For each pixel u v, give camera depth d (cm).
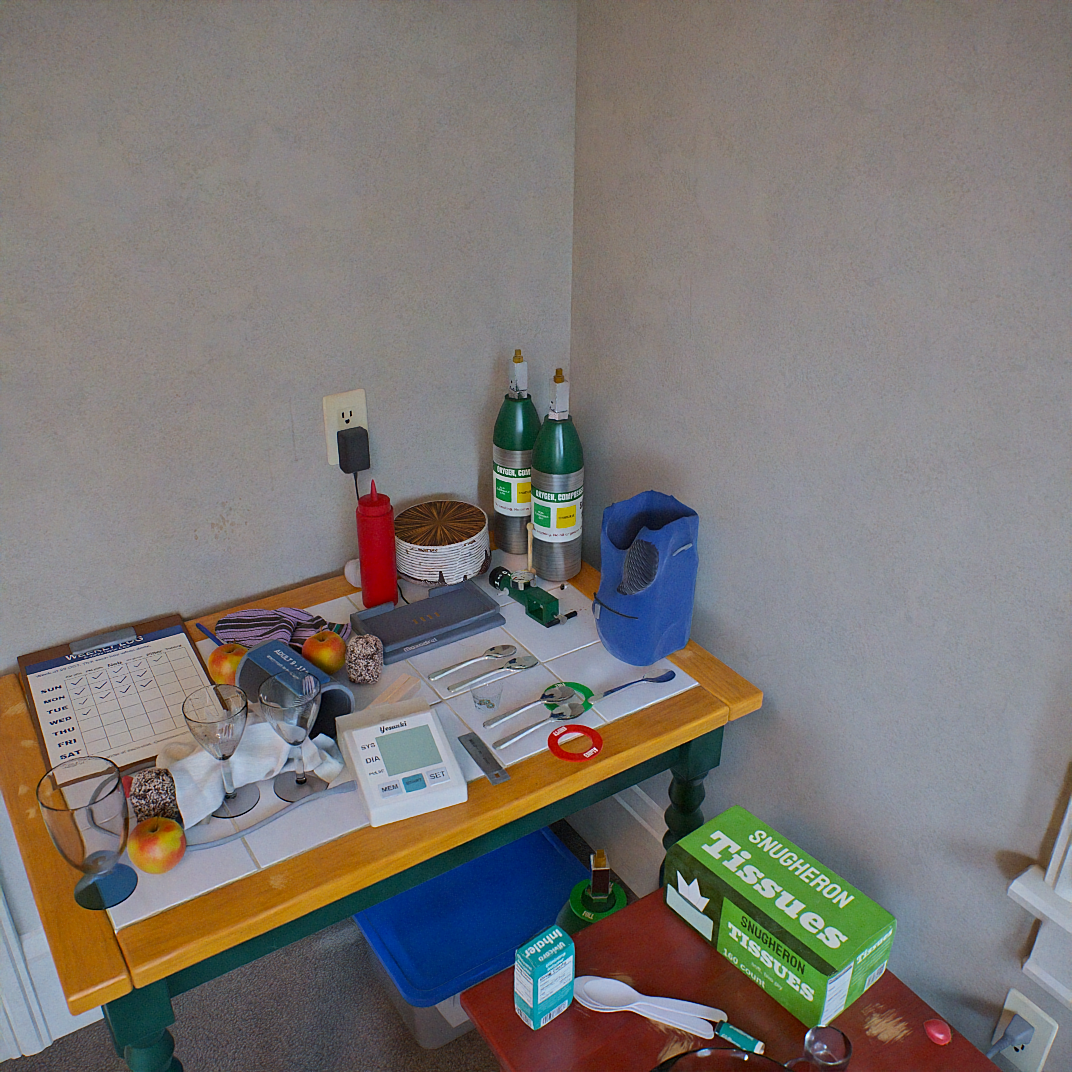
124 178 133.8
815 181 129.2
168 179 136.8
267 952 121.3
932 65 111.8
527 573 163.7
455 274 165.6
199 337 147.5
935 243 117.3
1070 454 110.1
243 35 134.6
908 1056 105.0
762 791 170.0
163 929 109.1
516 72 157.4
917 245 119.3
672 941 117.5
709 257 148.5
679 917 120.1
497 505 174.5
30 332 135.1
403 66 147.7
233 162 140.4
